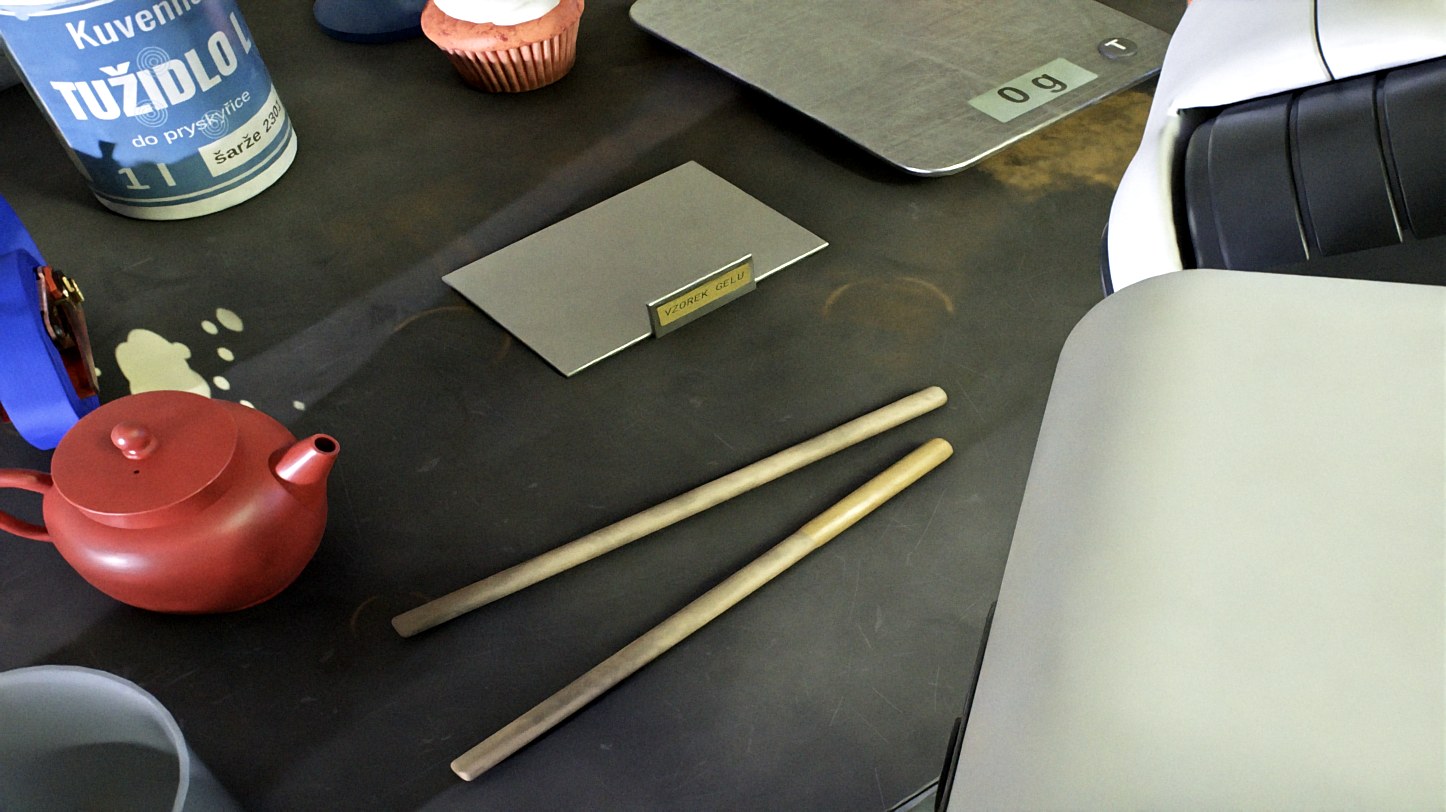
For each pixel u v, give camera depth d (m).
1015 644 0.159
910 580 0.543
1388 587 0.151
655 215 0.687
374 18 0.803
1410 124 0.263
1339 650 0.146
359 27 0.805
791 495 0.574
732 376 0.619
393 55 0.801
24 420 0.577
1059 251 0.655
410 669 0.533
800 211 0.686
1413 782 0.135
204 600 0.519
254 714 0.524
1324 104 0.280
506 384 0.626
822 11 0.767
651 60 0.777
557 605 0.548
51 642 0.552
